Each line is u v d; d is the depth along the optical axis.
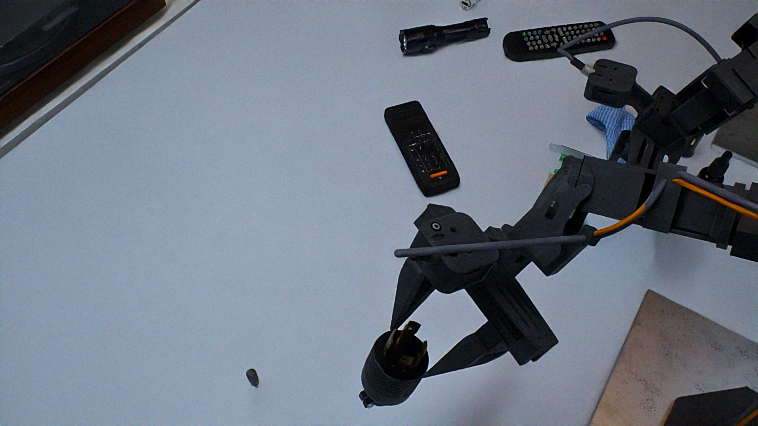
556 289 0.820
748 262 0.846
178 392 0.739
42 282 0.819
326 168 0.930
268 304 0.804
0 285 0.816
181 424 0.718
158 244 0.853
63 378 0.747
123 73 1.038
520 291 0.518
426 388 0.744
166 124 0.976
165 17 1.257
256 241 0.857
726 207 0.404
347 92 1.018
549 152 0.951
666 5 1.151
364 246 0.854
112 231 0.864
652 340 0.770
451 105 1.004
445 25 1.114
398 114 0.959
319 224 0.874
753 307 0.808
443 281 0.416
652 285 0.825
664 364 0.753
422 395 0.740
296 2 1.146
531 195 0.905
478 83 1.033
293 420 0.722
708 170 0.846
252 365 0.758
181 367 0.756
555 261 0.471
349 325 0.789
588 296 0.815
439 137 0.966
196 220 0.876
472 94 1.018
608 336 0.784
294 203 0.893
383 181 0.917
